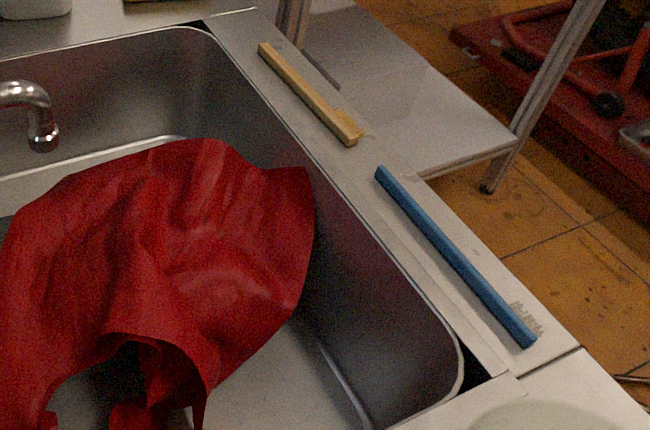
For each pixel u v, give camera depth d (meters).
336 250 0.574
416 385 0.494
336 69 1.486
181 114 0.828
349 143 0.600
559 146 1.861
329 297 0.598
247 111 0.691
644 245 1.636
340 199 0.555
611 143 1.646
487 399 0.414
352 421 0.566
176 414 0.564
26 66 0.701
